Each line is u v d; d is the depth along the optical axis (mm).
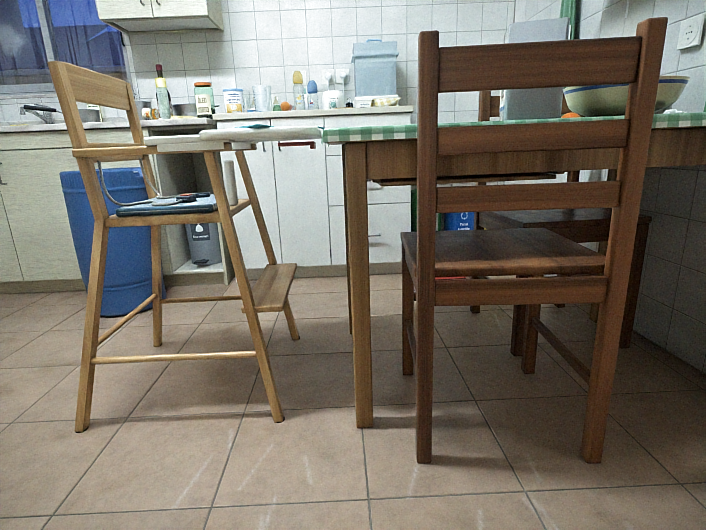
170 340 1674
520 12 2414
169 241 2254
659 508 830
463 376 1327
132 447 1068
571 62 735
